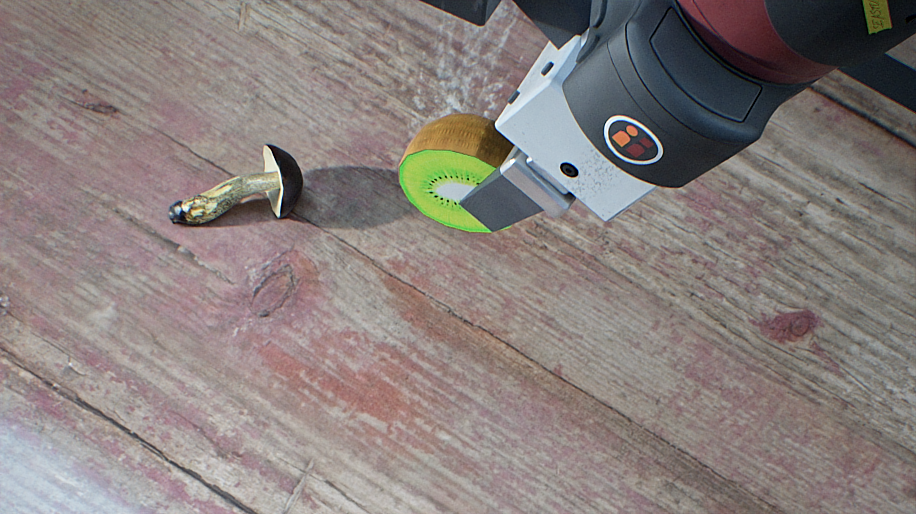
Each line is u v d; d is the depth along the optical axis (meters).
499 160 0.902
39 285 1.059
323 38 1.125
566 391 1.054
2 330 1.048
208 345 1.052
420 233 1.083
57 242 1.069
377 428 1.040
